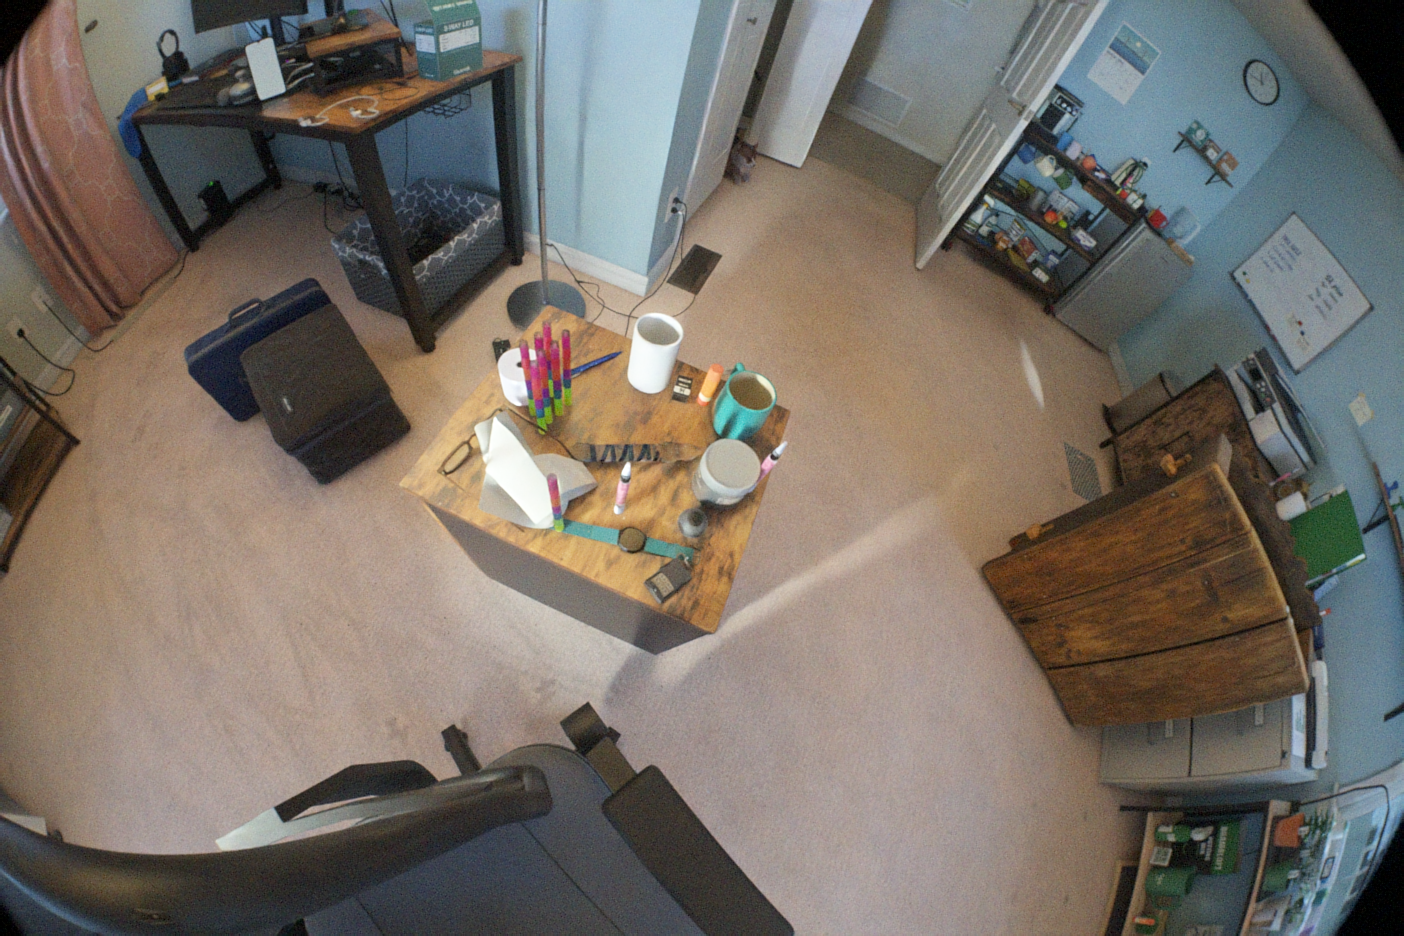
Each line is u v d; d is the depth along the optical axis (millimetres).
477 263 1408
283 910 70
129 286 1080
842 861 912
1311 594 555
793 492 1362
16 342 674
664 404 692
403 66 830
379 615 968
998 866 942
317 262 1412
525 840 485
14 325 637
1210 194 1501
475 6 716
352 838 113
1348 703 474
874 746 1059
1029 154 1749
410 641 960
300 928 362
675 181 1333
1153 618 864
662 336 666
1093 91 1516
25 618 605
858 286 1964
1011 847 972
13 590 609
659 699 1021
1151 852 865
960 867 933
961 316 2074
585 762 559
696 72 994
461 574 1056
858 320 1837
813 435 1483
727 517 625
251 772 729
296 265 1388
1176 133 1387
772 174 2345
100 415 951
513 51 978
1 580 591
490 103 1140
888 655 1183
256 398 891
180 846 576
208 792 670
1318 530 718
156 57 673
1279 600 547
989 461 1627
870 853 929
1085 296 2131
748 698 1062
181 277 1260
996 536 1462
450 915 423
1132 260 1812
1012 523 1509
